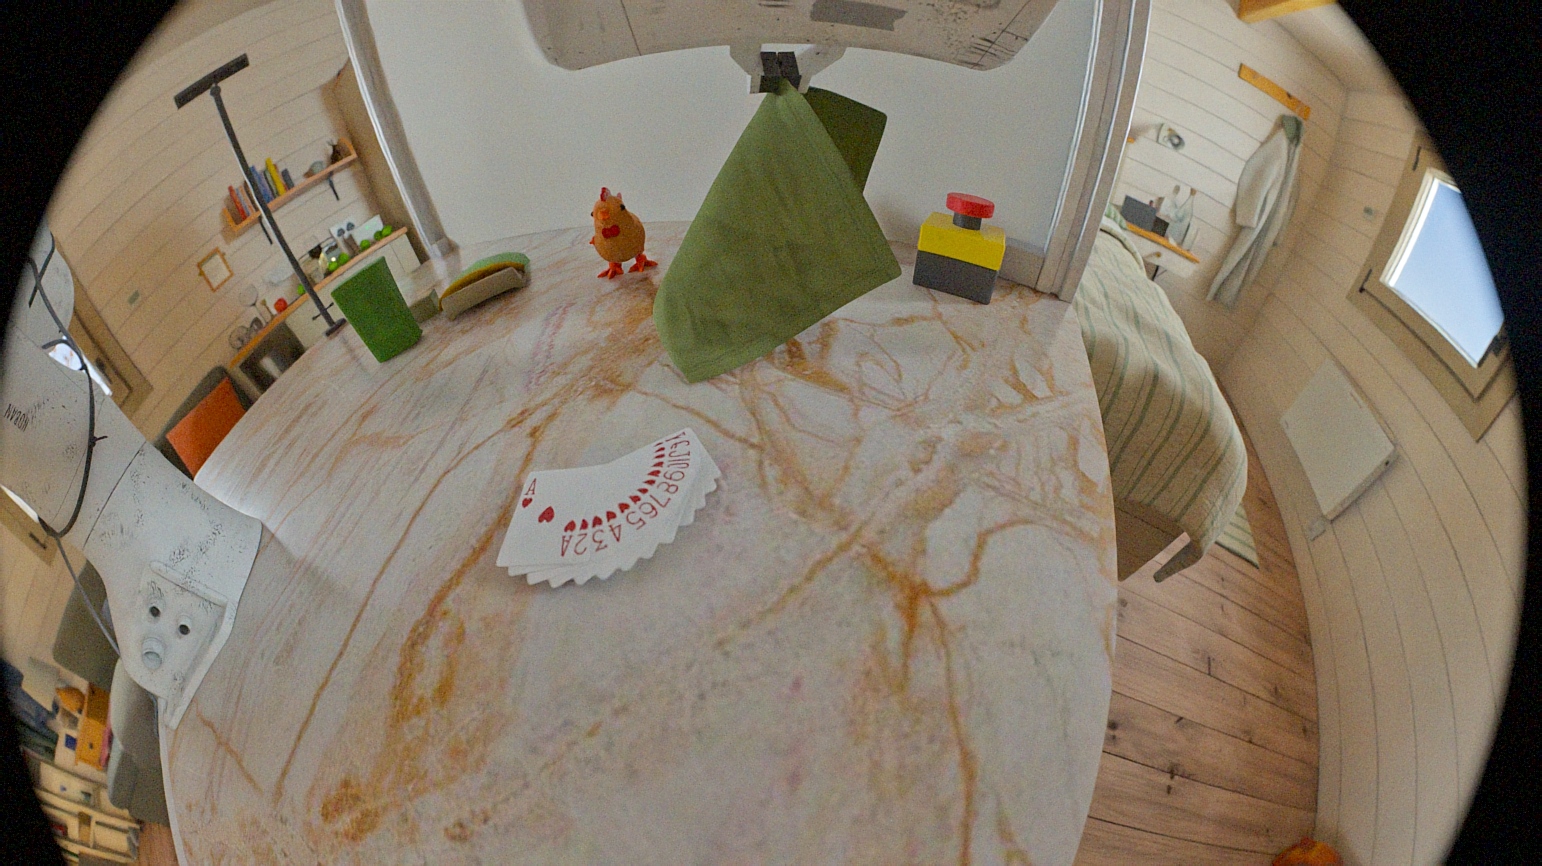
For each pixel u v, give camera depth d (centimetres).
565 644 13.6
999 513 15.6
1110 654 11.3
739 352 22.1
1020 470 16.8
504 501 18.1
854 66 22.7
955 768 10.2
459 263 56.1
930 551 14.8
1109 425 53.9
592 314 29.5
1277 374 85.8
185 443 58.2
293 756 9.6
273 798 8.0
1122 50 9.2
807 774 10.7
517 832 9.5
